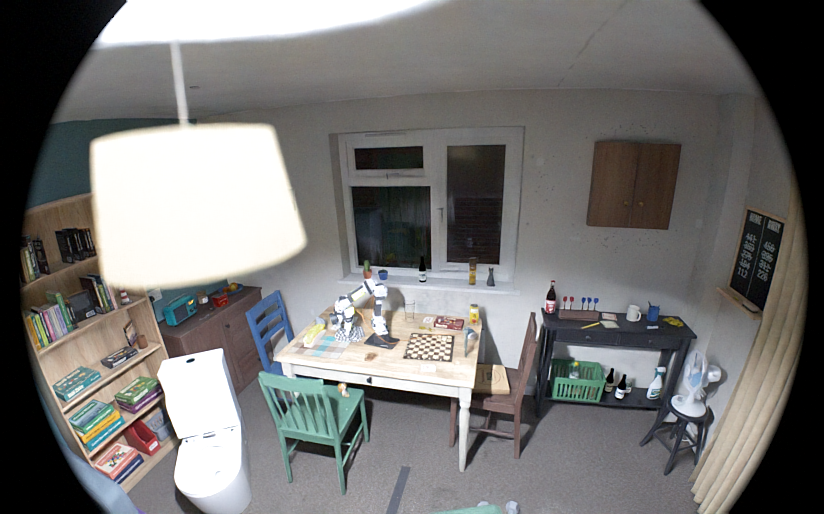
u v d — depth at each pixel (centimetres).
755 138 163.9
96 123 188.0
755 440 133.1
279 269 300.9
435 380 190.0
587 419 251.2
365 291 207.8
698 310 208.1
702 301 205.5
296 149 258.5
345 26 94.3
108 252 43.1
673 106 189.5
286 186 57.2
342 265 284.6
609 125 203.1
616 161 202.9
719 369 180.8
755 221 168.0
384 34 103.6
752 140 166.8
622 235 223.6
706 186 199.4
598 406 263.4
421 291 274.6
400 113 231.5
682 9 69.5
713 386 201.3
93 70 93.5
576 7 79.9
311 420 201.3
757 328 163.6
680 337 206.3
